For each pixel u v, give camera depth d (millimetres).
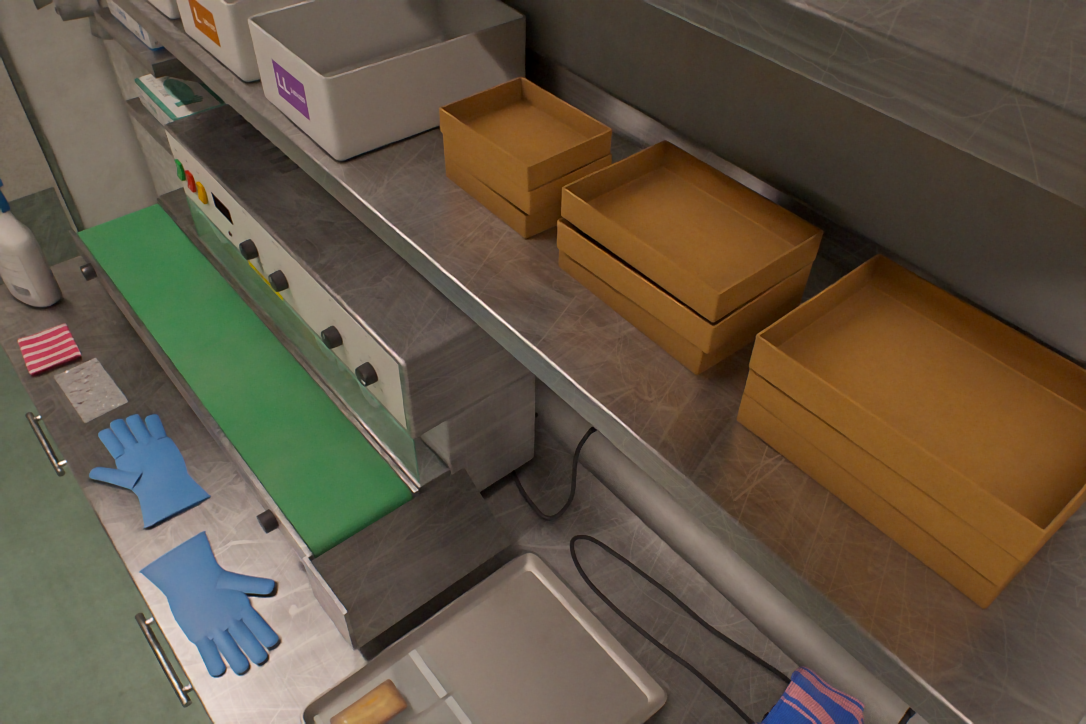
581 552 1200
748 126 778
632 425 628
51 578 2045
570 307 719
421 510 1140
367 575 1089
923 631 518
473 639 1104
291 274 1161
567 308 718
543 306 719
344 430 1218
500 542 1165
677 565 1189
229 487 1266
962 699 488
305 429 1217
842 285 617
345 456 1185
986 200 634
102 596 2015
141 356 1453
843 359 593
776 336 588
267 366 1304
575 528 1228
